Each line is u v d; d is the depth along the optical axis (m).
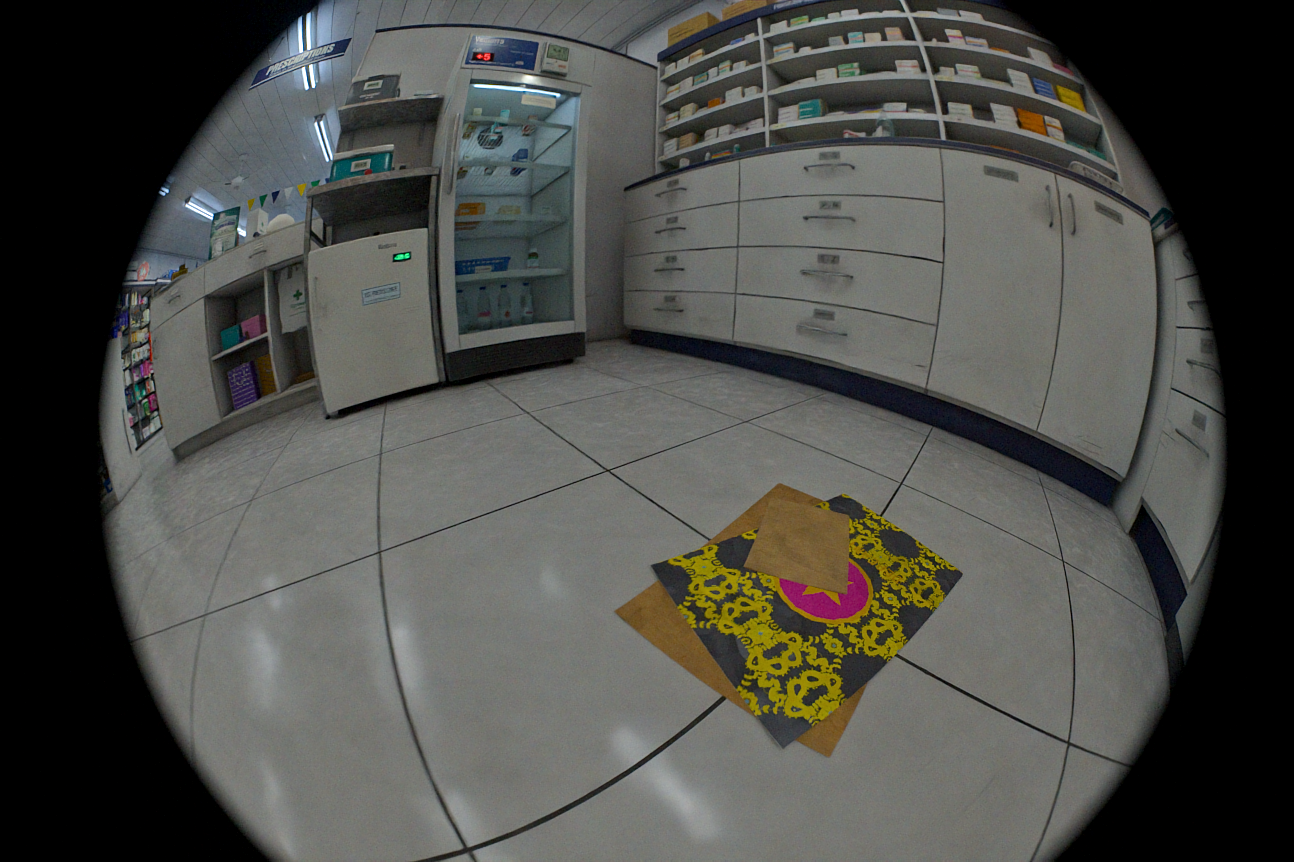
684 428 0.807
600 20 1.188
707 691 0.258
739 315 1.338
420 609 0.306
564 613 0.333
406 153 0.954
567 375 1.276
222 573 0.214
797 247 1.047
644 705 0.245
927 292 0.766
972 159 0.457
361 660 0.224
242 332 0.757
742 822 0.146
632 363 1.481
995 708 0.167
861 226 0.845
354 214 0.864
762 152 0.970
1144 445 0.248
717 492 0.560
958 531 0.437
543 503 0.517
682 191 1.324
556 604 0.344
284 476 0.516
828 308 1.044
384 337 0.916
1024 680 0.176
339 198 0.649
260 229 0.615
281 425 0.845
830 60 0.720
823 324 1.079
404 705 0.200
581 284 1.330
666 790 0.175
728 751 0.204
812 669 0.267
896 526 0.461
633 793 0.172
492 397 1.027
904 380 0.915
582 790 0.170
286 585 0.266
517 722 0.216
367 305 0.830
